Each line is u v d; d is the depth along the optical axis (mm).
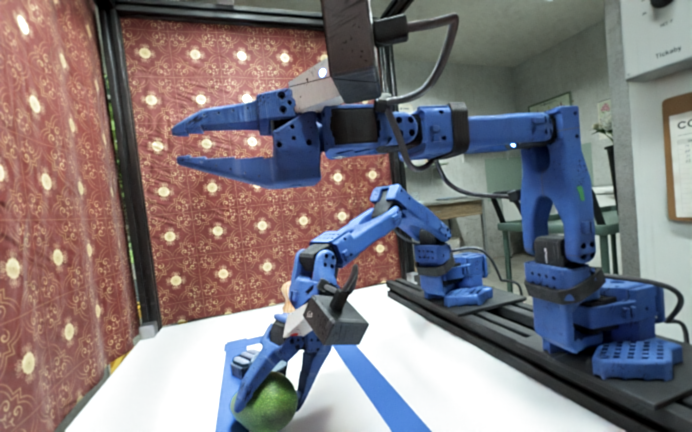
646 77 833
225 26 753
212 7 709
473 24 3336
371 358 471
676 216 836
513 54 4203
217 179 752
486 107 4483
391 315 637
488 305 506
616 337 321
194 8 704
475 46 3850
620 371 286
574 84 3891
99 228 563
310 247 381
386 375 421
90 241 537
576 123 286
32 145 405
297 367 468
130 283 678
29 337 348
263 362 318
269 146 794
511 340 401
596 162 3765
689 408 259
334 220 846
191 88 737
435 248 503
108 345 554
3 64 368
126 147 668
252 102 230
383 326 586
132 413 397
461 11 3072
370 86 173
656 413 261
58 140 461
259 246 782
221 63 752
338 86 168
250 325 667
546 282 307
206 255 753
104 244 569
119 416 394
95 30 655
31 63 426
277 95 223
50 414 373
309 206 825
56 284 421
